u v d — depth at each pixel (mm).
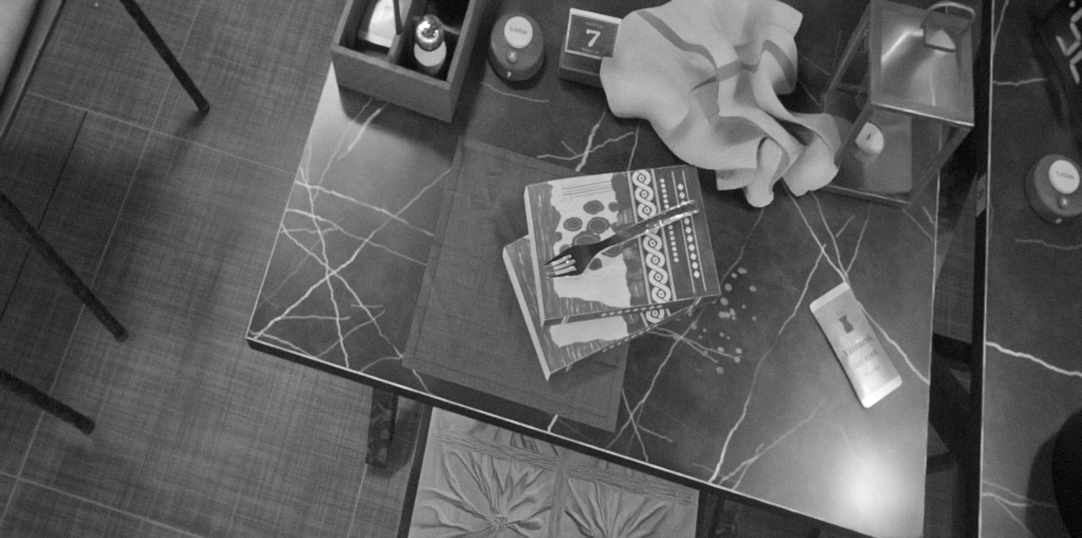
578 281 993
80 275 1786
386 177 1068
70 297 1770
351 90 1104
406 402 1743
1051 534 977
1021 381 1033
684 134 1097
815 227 1081
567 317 982
